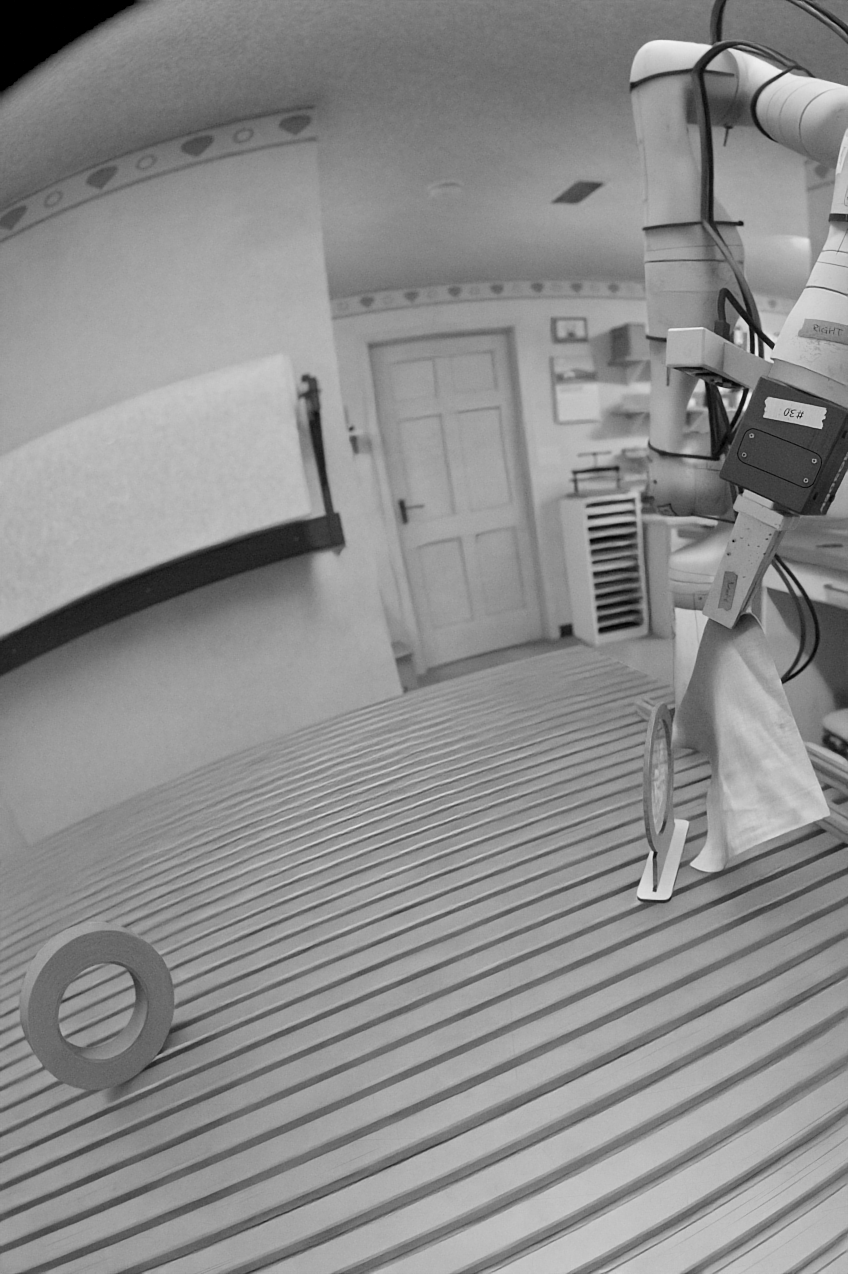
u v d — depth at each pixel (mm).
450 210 1539
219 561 1265
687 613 662
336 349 2418
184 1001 486
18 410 753
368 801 725
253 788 795
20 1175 340
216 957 524
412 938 528
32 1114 384
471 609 3771
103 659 1231
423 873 600
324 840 670
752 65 226
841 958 480
